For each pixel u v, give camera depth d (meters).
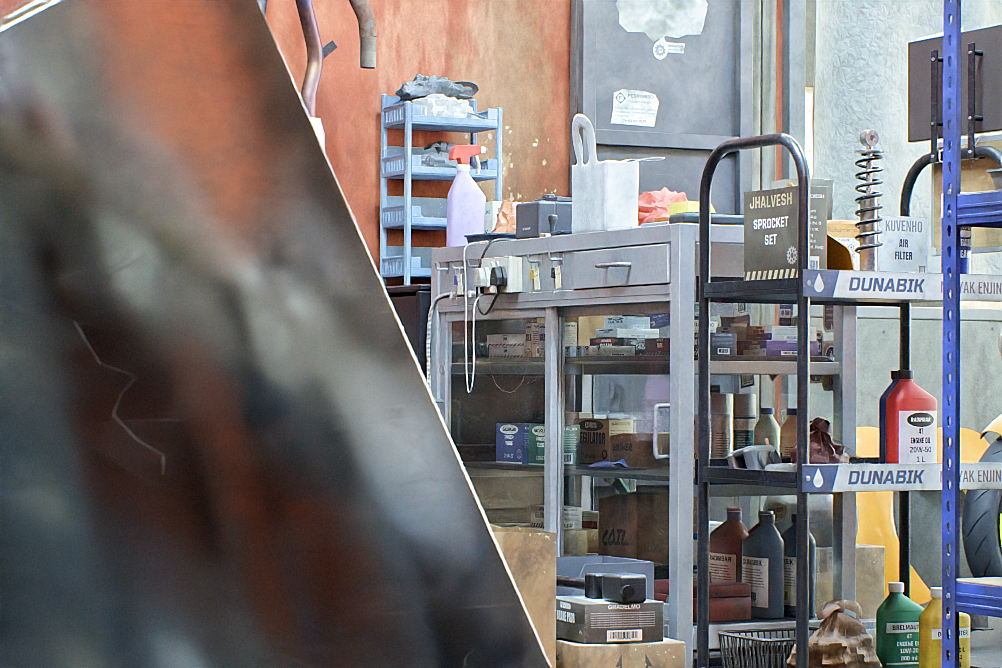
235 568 1.170
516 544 4.421
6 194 1.094
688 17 7.283
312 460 1.192
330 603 1.202
